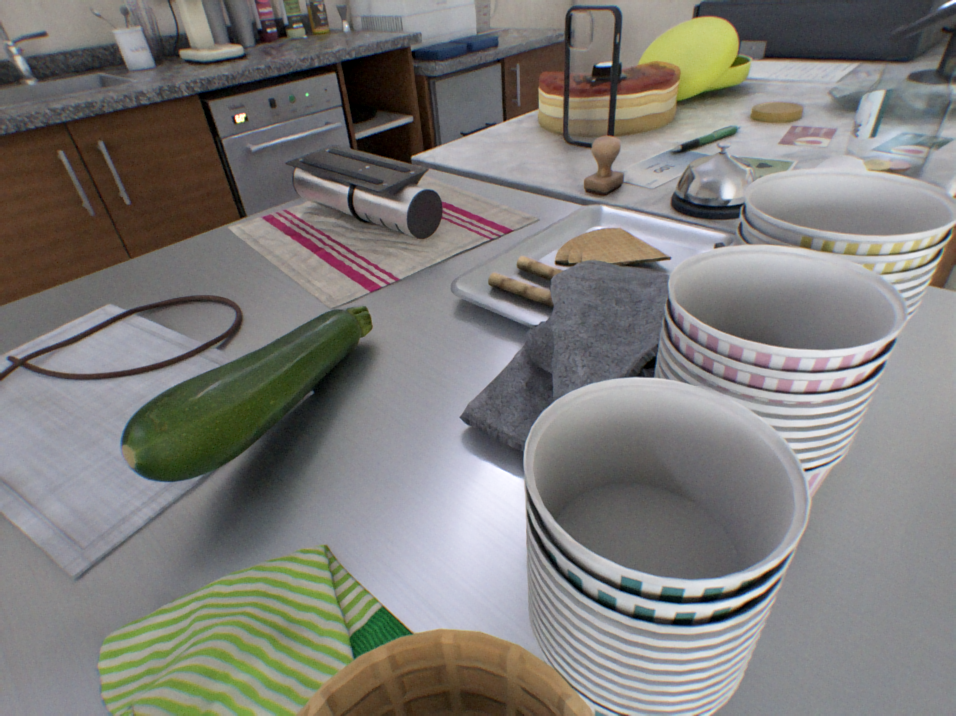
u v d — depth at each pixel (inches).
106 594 10.85
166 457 10.86
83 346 18.14
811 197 13.38
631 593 5.49
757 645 9.09
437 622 9.82
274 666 9.08
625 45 133.99
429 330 17.38
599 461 7.83
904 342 14.97
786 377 7.95
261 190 74.04
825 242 10.70
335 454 13.36
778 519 6.06
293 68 69.18
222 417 11.57
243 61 70.48
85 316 19.76
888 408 13.08
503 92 99.74
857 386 8.34
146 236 65.94
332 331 15.45
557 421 7.08
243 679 8.92
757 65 42.88
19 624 10.52
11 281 58.44
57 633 10.30
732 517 7.12
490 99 97.02
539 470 6.81
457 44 90.82
